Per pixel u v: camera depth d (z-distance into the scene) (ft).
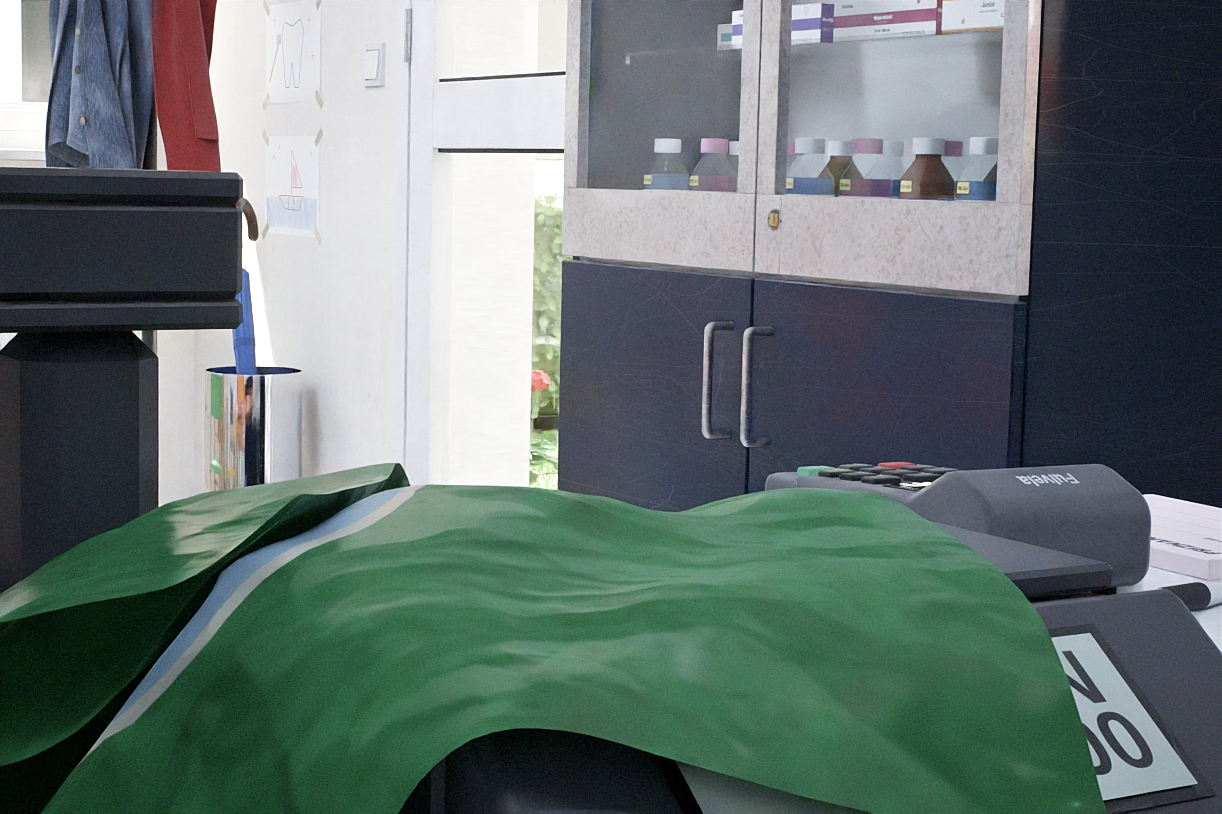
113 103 14.397
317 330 14.340
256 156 15.177
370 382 13.628
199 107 14.488
